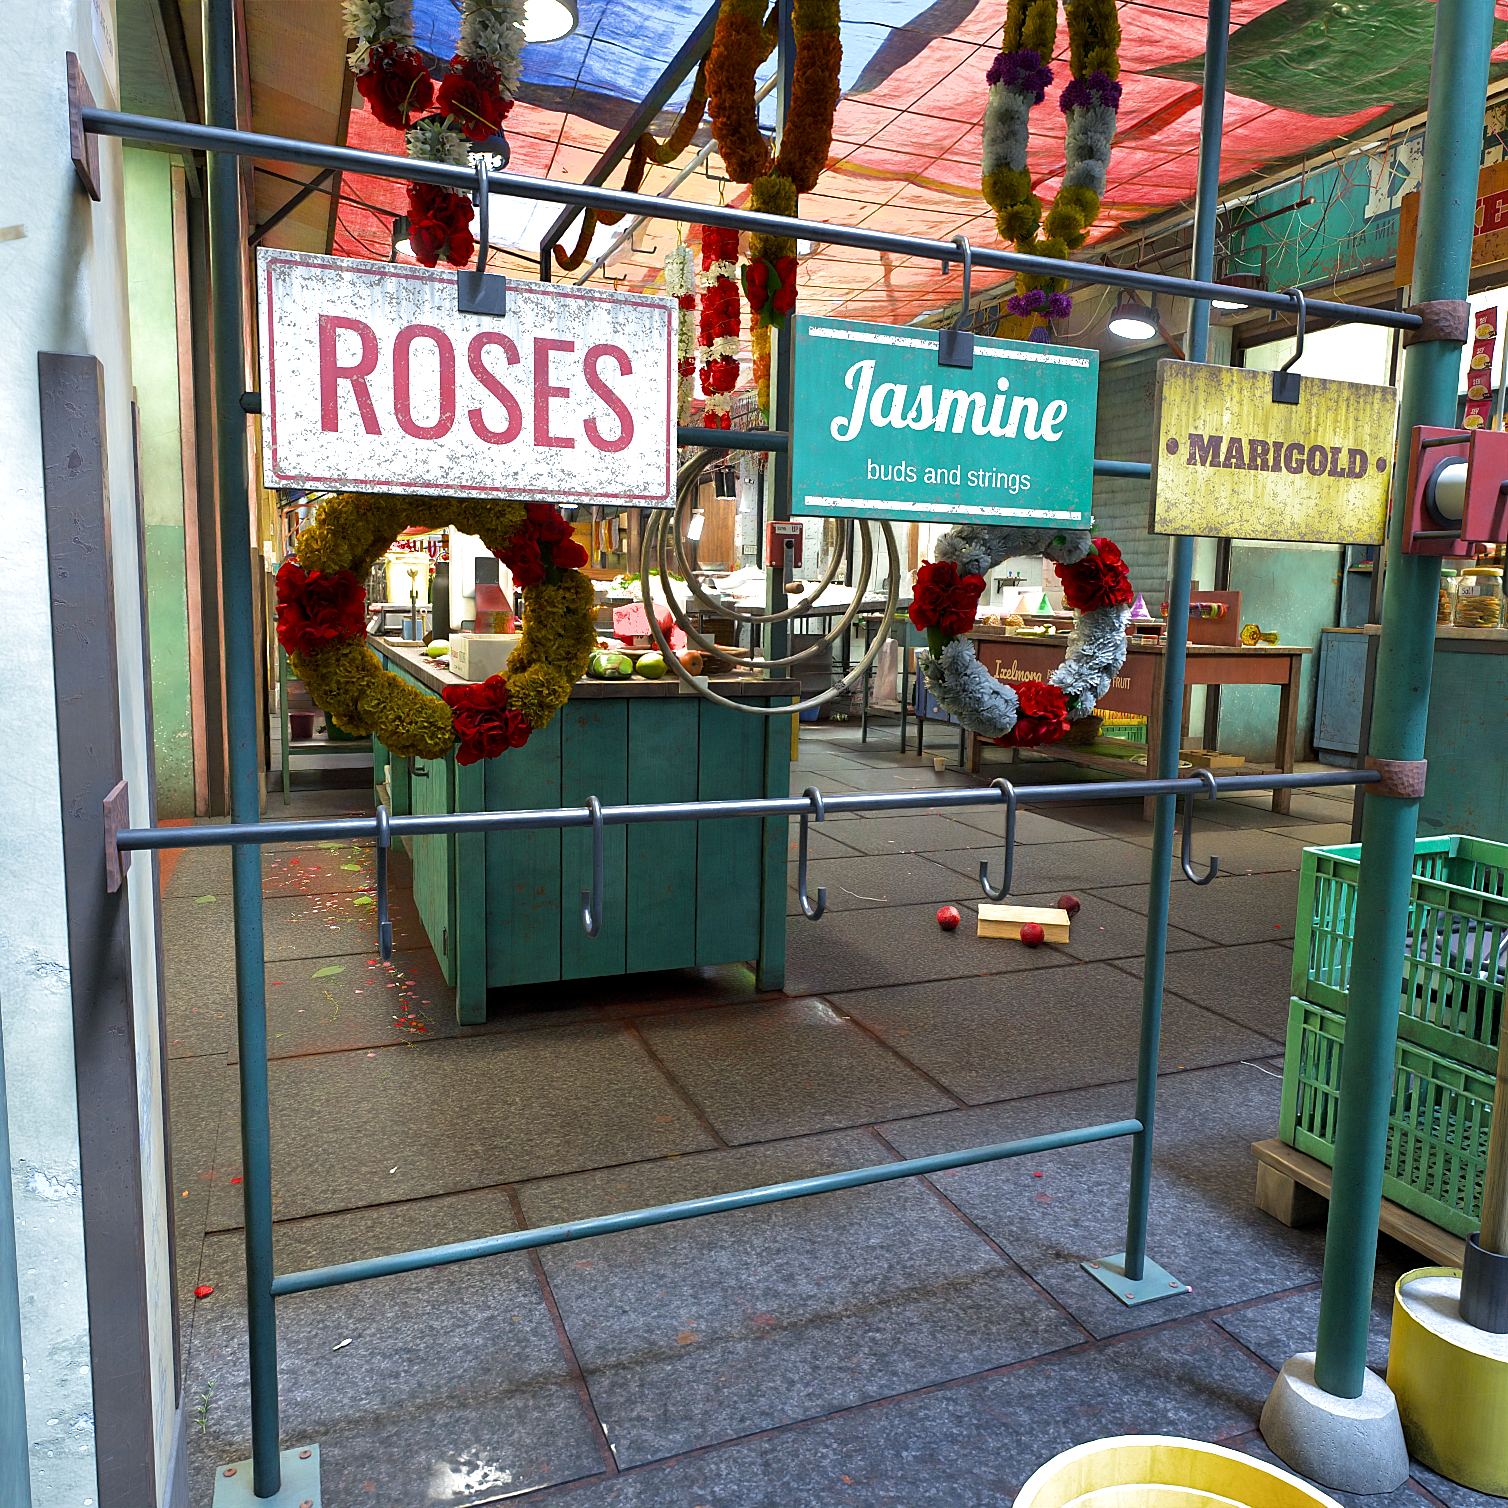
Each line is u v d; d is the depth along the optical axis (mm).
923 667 1398
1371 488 1104
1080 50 1361
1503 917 1435
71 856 770
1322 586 6798
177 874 3612
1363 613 6852
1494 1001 1582
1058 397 962
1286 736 5079
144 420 4271
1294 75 3707
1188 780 1069
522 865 2437
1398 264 3675
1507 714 3405
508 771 2401
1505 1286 1225
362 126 4538
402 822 806
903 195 5059
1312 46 3527
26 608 745
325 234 5459
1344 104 4070
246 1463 1193
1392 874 1162
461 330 780
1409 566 1128
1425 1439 1232
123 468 872
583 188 798
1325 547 6769
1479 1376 1188
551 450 811
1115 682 5066
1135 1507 911
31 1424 807
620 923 2535
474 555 3012
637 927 2552
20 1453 781
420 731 1148
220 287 1003
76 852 771
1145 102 4130
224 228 998
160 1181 975
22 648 747
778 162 1243
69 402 738
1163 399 1001
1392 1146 1737
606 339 817
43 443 735
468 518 1149
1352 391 1081
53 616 749
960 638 1400
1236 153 4698
